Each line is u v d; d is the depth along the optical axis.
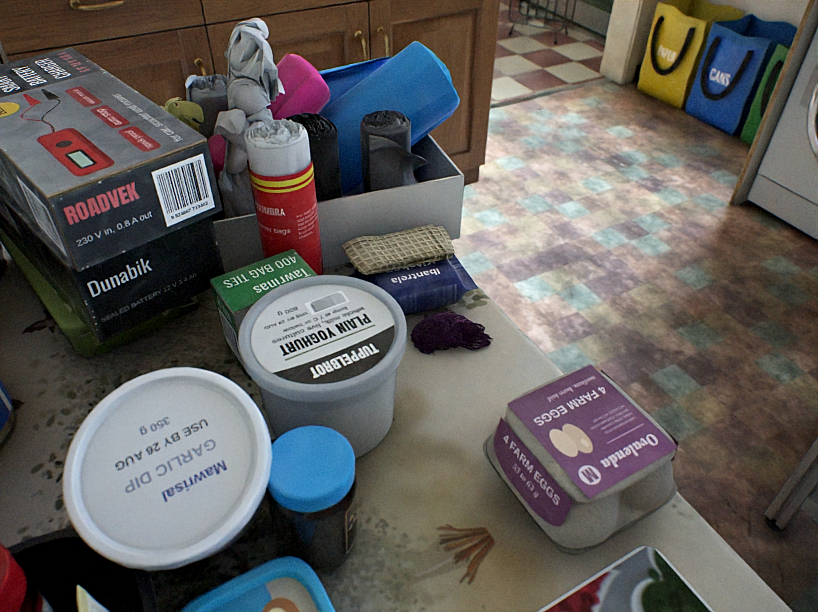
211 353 0.564
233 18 1.532
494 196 2.215
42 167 0.441
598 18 3.354
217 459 0.364
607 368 1.613
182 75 1.559
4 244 0.613
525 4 3.811
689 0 2.744
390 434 0.500
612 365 1.621
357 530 0.439
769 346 1.678
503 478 0.437
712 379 1.589
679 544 0.434
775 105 1.953
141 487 0.355
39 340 0.573
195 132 0.483
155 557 0.334
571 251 1.981
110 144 0.467
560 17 3.601
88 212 0.440
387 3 1.697
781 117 1.991
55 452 0.484
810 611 1.167
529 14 3.689
